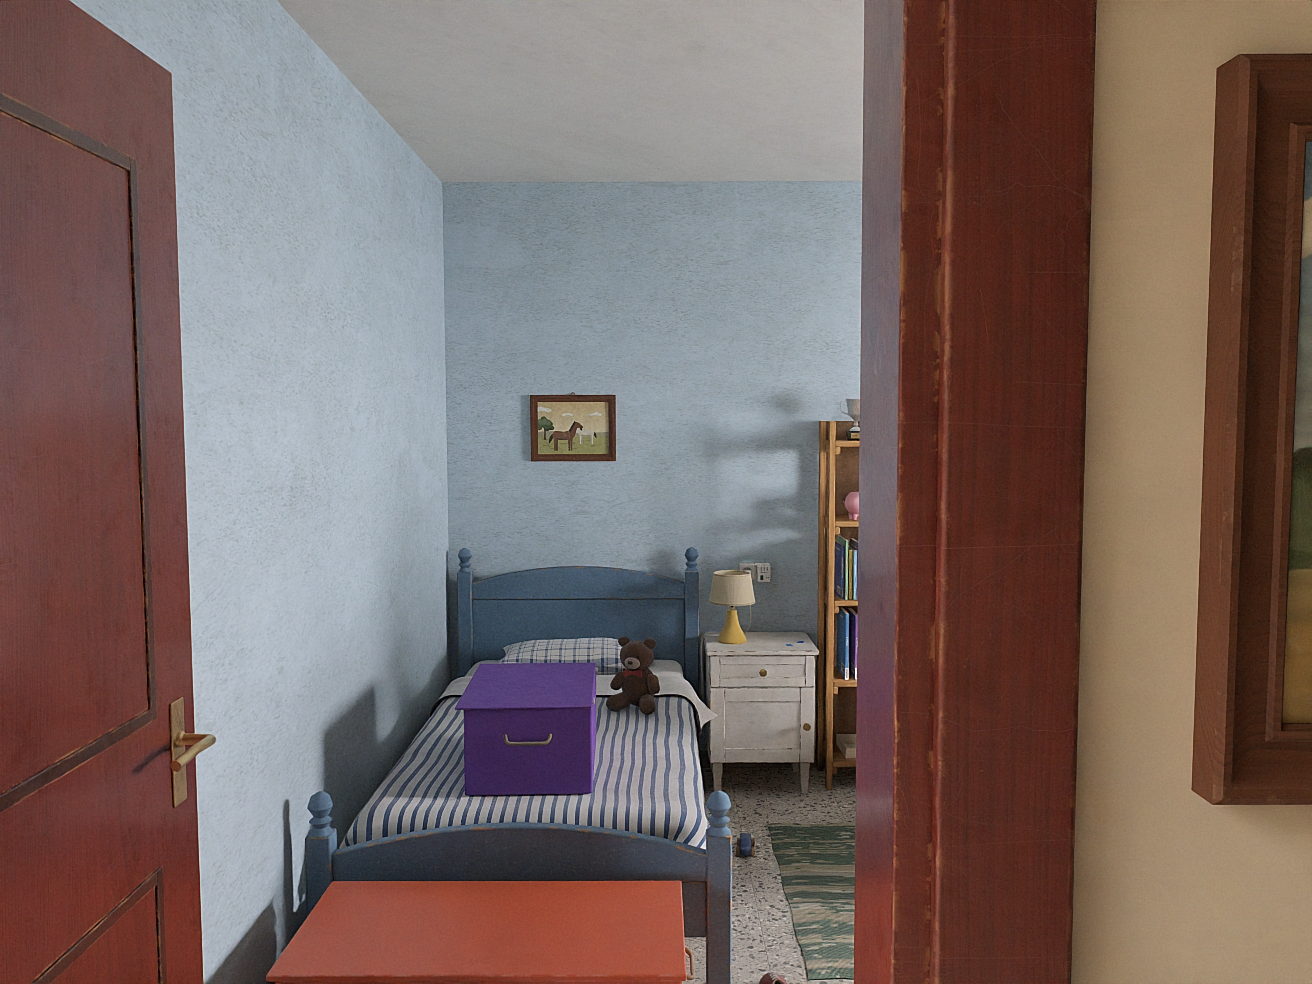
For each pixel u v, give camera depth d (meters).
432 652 4.209
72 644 1.326
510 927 2.242
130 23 1.802
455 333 4.474
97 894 1.383
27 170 1.234
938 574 0.554
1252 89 0.521
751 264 4.450
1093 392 0.556
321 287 2.827
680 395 4.490
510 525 4.532
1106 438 0.557
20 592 1.218
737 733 4.218
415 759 3.139
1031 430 0.545
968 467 0.547
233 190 2.239
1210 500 0.550
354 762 3.121
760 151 3.931
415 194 3.936
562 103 3.323
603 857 2.541
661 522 4.529
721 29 2.694
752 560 4.540
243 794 2.284
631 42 2.785
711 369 4.482
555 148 3.878
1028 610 0.552
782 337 4.471
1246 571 0.545
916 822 0.573
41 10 1.263
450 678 4.574
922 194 0.549
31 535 1.239
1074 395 0.544
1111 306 0.552
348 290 3.075
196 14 2.061
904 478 0.559
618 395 4.491
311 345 2.743
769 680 4.196
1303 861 0.573
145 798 1.513
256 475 2.363
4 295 1.190
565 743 2.819
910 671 0.567
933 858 0.566
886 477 0.586
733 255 4.447
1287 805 0.571
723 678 4.196
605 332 4.472
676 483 4.517
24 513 1.226
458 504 4.526
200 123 2.078
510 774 2.819
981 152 0.535
